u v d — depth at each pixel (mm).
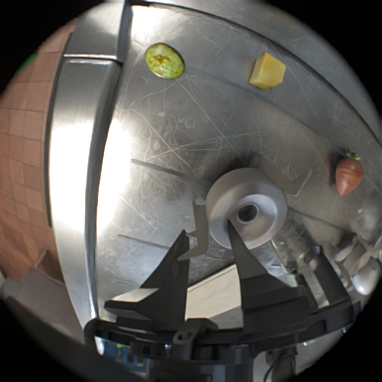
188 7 88
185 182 171
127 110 138
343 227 211
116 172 165
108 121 141
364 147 149
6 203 1167
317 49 74
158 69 115
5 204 1172
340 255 246
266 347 64
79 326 1045
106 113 133
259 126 146
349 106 127
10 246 1464
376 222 216
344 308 54
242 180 126
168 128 147
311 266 218
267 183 123
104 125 140
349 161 139
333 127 142
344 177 146
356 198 186
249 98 135
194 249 126
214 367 51
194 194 177
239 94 133
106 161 159
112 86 120
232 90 132
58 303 1083
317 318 60
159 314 97
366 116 113
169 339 74
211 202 138
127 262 223
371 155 153
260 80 113
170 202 181
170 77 122
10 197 1138
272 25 76
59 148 132
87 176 147
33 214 1226
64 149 133
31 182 1083
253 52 113
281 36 86
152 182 170
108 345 382
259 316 62
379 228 227
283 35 83
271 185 124
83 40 89
